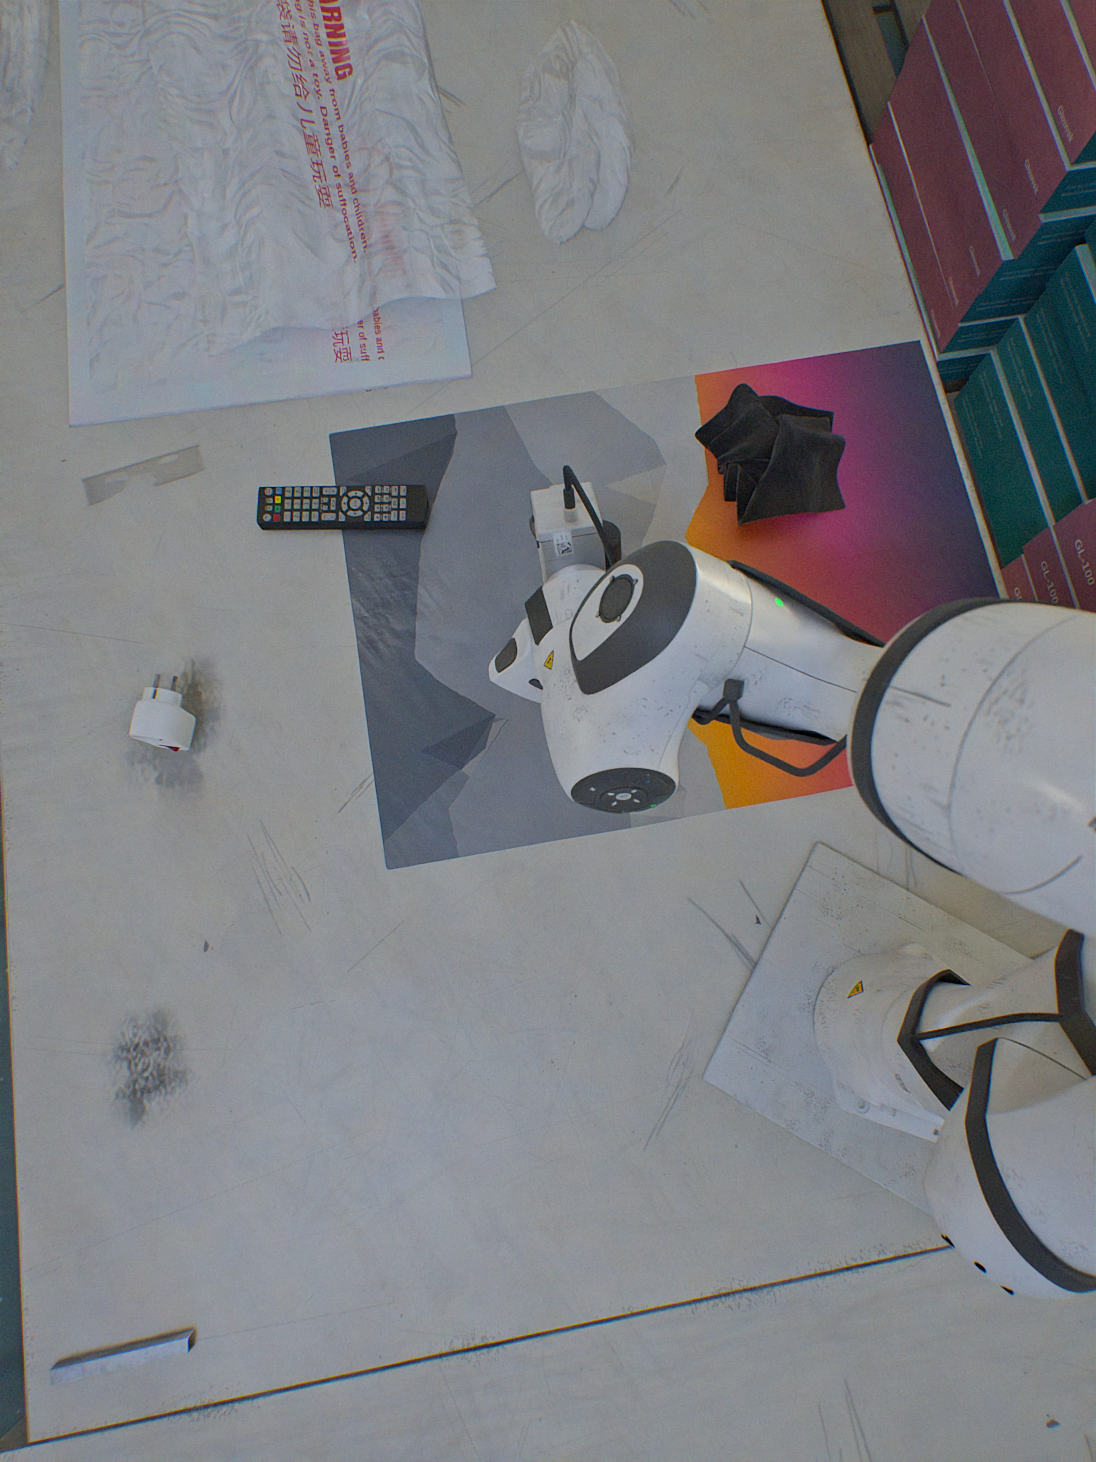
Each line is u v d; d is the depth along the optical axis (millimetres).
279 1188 839
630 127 1099
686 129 1116
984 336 1590
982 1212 493
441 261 1062
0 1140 1509
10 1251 1471
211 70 1107
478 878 905
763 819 922
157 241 1064
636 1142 851
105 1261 824
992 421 1563
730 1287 824
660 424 1022
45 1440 796
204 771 927
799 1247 832
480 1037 871
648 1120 855
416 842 912
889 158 1678
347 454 1010
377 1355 809
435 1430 796
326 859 908
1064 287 1319
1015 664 283
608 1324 816
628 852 913
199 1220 832
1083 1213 449
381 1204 837
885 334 1053
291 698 946
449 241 1058
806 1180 845
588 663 516
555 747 551
